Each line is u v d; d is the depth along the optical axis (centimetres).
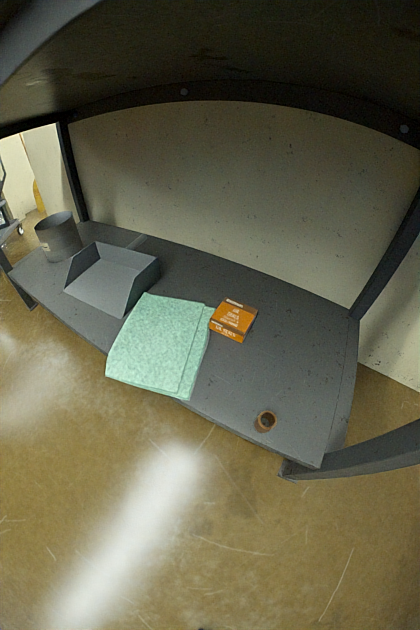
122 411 66.5
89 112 55.5
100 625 21.6
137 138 60.0
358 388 75.3
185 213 76.5
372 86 18.0
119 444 59.5
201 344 54.9
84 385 70.7
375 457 23.0
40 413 61.5
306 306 66.8
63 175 89.1
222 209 68.5
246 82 35.0
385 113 26.2
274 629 24.4
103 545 39.1
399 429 21.1
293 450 39.8
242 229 70.5
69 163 75.3
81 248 83.4
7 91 15.0
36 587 24.2
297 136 41.6
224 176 59.4
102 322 58.3
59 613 20.7
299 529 45.2
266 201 59.4
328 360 54.3
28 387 66.8
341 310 66.9
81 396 67.9
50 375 71.4
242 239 73.4
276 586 34.1
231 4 6.8
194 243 85.1
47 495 44.9
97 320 58.6
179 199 73.0
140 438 61.5
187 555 40.4
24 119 42.7
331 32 8.2
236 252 78.6
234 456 60.0
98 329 56.6
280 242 67.0
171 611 28.5
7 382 66.4
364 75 15.3
